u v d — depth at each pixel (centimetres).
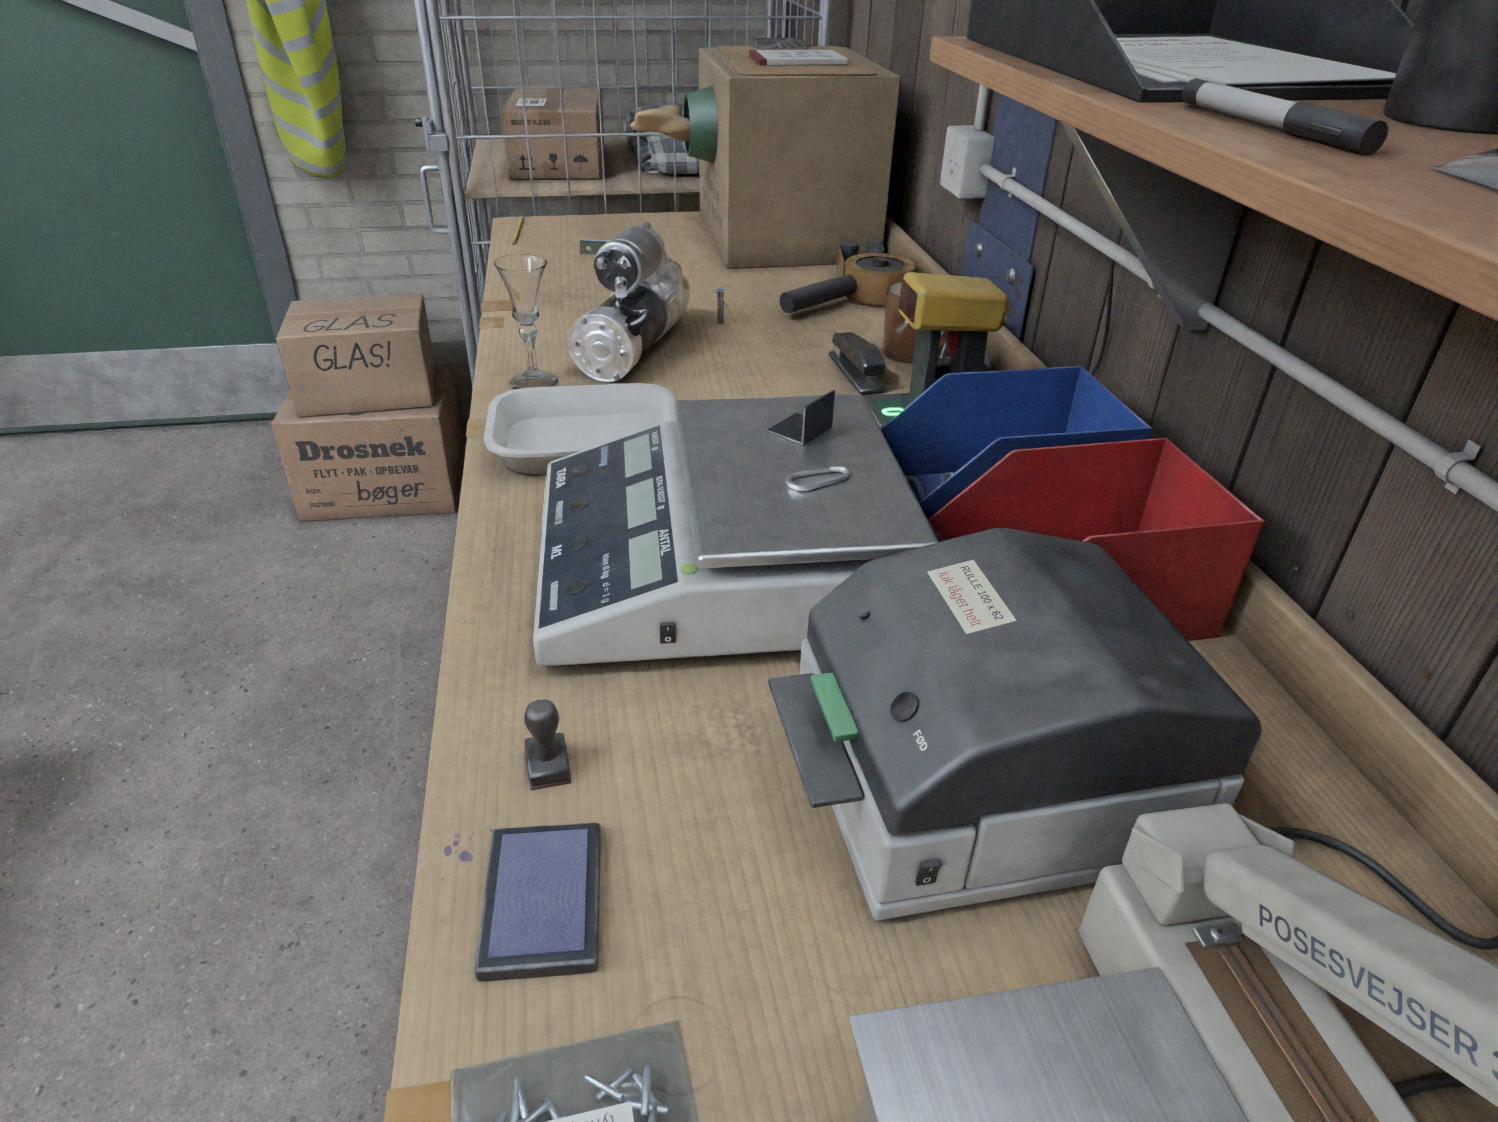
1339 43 72.9
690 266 169.6
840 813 67.6
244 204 253.0
